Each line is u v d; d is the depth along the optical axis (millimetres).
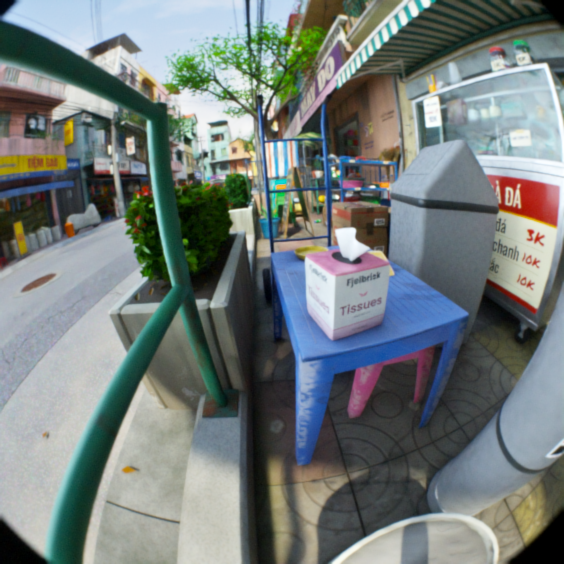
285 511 343
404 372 743
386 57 2174
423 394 594
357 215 1245
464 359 712
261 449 533
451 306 415
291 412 658
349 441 528
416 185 672
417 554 87
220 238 876
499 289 786
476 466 194
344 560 120
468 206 587
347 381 758
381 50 1951
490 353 686
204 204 655
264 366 877
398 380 714
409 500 300
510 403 192
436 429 480
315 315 430
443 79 1933
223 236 914
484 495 137
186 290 421
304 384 365
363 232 1284
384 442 497
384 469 414
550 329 148
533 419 119
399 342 364
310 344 375
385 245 1328
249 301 1145
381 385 710
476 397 526
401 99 3261
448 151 566
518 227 634
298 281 617
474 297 699
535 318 544
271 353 950
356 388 587
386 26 1269
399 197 810
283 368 859
